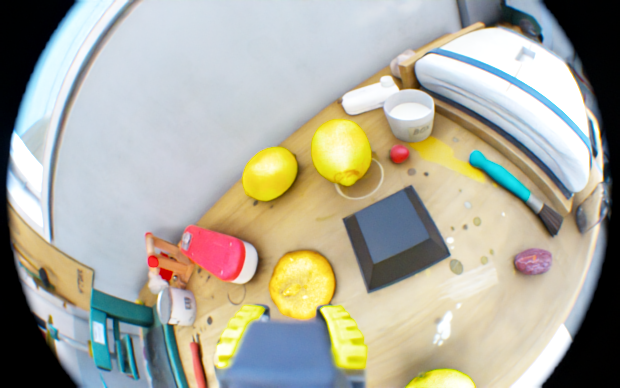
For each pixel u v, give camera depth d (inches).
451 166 7.17
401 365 4.36
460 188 6.56
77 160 6.09
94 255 10.77
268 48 9.57
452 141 7.67
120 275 14.49
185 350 9.06
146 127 8.89
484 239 5.08
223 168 14.03
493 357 2.34
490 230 5.05
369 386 4.33
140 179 10.68
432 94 8.49
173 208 13.84
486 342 2.98
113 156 8.32
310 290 7.29
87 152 6.56
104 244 11.18
